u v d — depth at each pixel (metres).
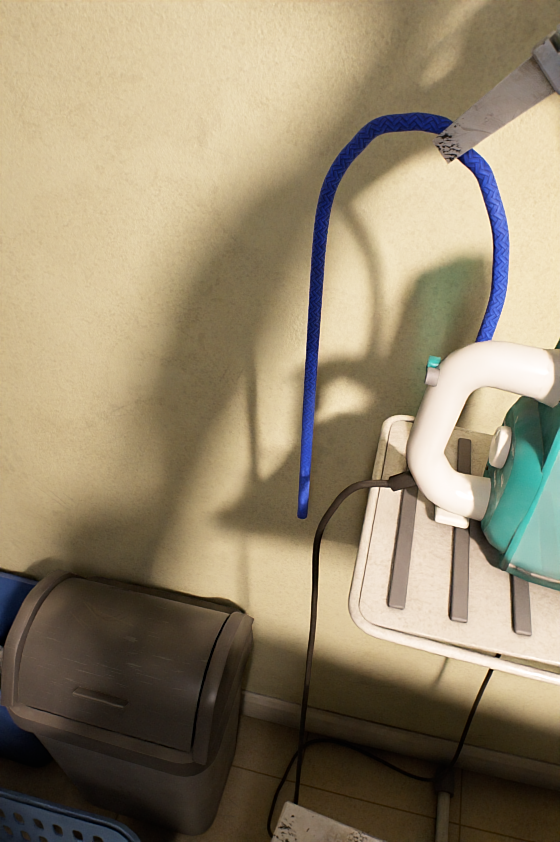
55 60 0.574
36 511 1.027
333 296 0.655
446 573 0.460
